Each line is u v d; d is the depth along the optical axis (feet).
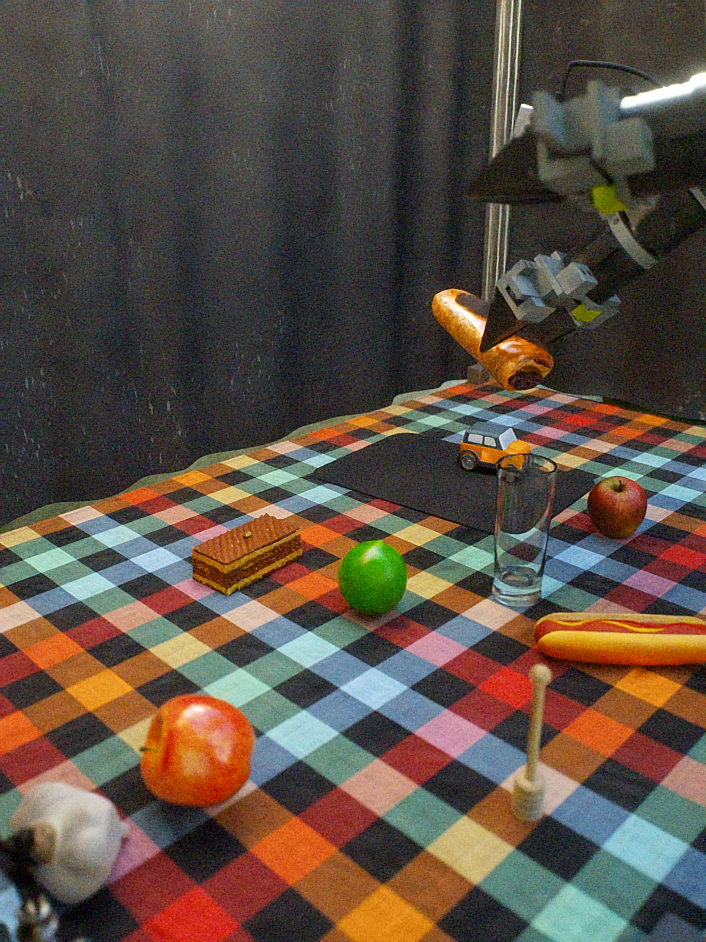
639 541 2.942
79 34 2.759
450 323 2.775
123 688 2.185
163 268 3.254
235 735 1.726
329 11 3.505
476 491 3.328
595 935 1.512
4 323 2.900
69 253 2.957
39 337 3.024
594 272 2.462
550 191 1.703
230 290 3.535
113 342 3.154
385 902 1.580
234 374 3.662
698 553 2.858
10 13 2.649
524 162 1.627
